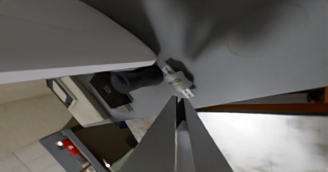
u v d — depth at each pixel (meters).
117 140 1.444
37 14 0.068
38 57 0.054
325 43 0.076
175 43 0.134
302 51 0.084
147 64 0.127
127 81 0.118
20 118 0.974
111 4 0.156
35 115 1.044
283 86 0.099
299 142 0.158
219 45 0.110
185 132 0.057
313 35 0.078
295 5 0.076
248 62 0.104
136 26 0.151
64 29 0.070
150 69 0.152
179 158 0.051
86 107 0.412
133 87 0.126
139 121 0.392
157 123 0.053
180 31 0.124
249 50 0.100
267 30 0.088
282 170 0.192
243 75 0.112
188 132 0.053
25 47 0.051
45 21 0.066
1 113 0.917
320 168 0.160
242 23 0.094
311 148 0.154
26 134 0.957
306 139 0.152
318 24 0.074
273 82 0.102
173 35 0.130
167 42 0.138
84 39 0.074
